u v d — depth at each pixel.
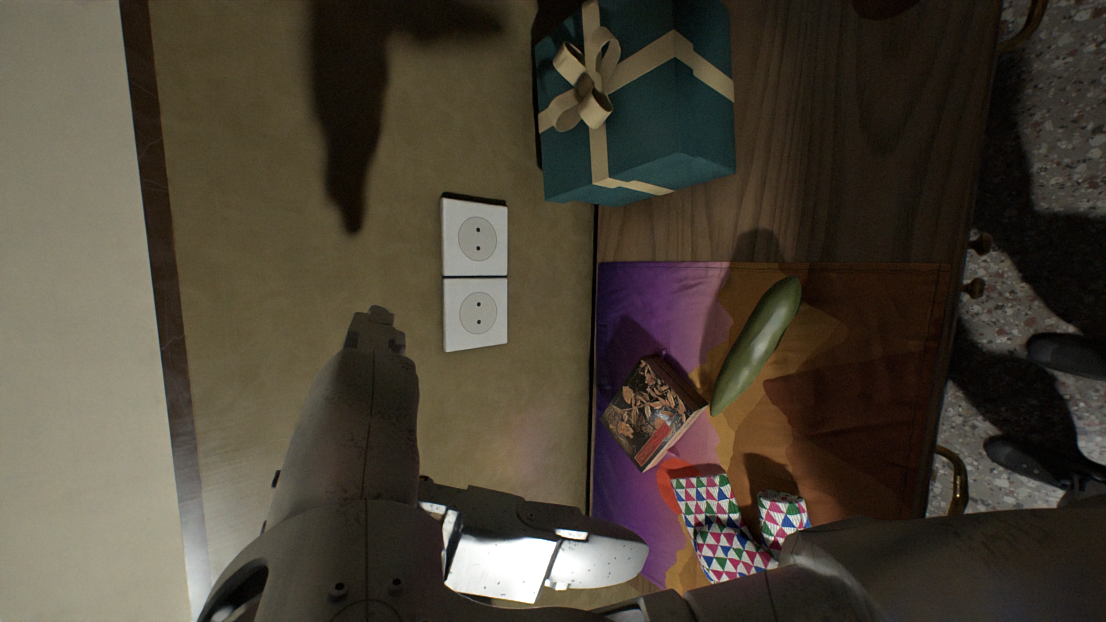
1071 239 0.784
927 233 0.311
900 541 0.079
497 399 0.505
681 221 0.468
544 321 0.545
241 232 0.315
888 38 0.320
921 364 0.319
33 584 0.262
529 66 0.482
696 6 0.362
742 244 0.418
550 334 0.555
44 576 0.265
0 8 0.230
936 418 0.316
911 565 0.074
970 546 0.074
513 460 0.534
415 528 0.101
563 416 0.591
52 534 0.265
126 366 0.280
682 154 0.336
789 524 0.383
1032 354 0.818
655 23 0.338
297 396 0.353
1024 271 0.832
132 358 0.282
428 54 0.399
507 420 0.519
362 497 0.109
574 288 0.578
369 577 0.082
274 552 0.087
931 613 0.067
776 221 0.392
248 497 0.337
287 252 0.337
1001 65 0.834
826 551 0.083
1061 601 0.065
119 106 0.265
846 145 0.345
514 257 0.498
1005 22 0.698
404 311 0.411
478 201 0.455
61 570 0.270
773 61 0.383
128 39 0.264
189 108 0.287
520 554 0.135
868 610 0.071
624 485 0.564
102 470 0.278
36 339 0.252
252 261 0.321
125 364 0.280
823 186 0.360
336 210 0.358
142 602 0.299
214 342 0.311
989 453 0.875
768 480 0.415
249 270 0.321
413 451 0.132
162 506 0.301
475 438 0.488
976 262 0.882
